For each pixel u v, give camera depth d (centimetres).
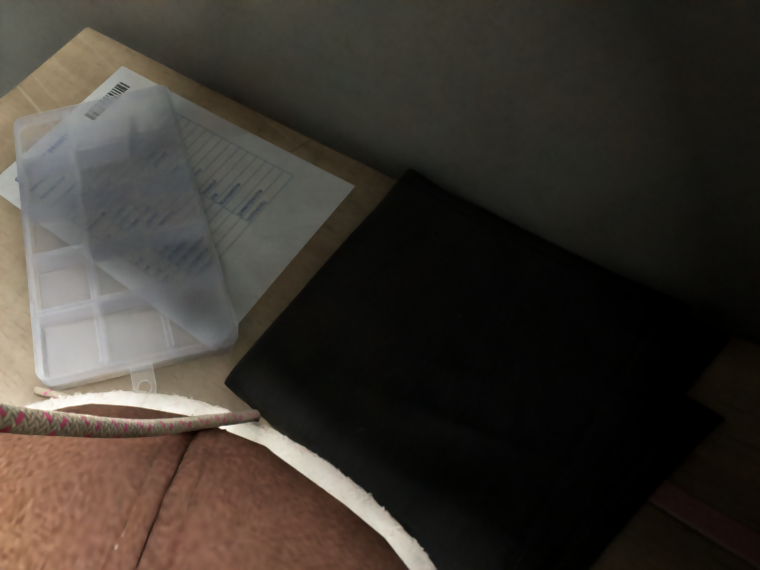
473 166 31.3
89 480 13.0
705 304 28.6
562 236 30.7
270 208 33.6
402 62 29.9
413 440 26.0
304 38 33.0
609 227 28.6
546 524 23.9
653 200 26.5
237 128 36.9
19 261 34.1
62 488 12.8
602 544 23.6
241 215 33.6
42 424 8.6
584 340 27.2
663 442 25.1
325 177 34.2
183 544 12.0
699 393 26.1
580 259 29.5
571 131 26.6
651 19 22.3
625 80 23.9
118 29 44.2
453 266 29.9
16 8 52.5
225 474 14.1
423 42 28.3
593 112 25.4
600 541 23.6
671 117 23.9
